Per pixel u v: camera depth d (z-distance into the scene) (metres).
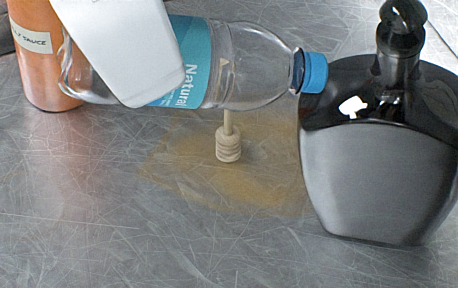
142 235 1.033
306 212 1.046
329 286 1.003
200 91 0.805
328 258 1.019
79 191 1.061
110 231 1.036
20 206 1.052
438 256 1.020
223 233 1.034
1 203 1.054
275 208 1.049
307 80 0.836
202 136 1.095
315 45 1.158
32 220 1.043
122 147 1.088
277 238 1.031
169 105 0.815
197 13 1.184
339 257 1.020
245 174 1.070
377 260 1.018
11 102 1.119
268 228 1.037
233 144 1.062
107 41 0.674
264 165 1.076
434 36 1.164
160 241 1.030
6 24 1.154
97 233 1.035
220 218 1.043
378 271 1.011
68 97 1.099
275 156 1.082
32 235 1.034
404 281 1.006
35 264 1.017
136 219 1.043
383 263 1.016
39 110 1.114
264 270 1.012
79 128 1.101
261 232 1.035
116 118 1.108
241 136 1.095
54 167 1.076
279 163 1.077
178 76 0.700
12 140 1.094
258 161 1.078
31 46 1.053
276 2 1.192
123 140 1.093
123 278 1.009
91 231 1.036
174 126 1.102
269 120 1.106
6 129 1.101
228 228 1.037
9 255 1.023
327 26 1.173
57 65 1.067
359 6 1.188
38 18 1.026
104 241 1.030
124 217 1.044
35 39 1.044
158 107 1.115
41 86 1.088
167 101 0.809
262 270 1.012
